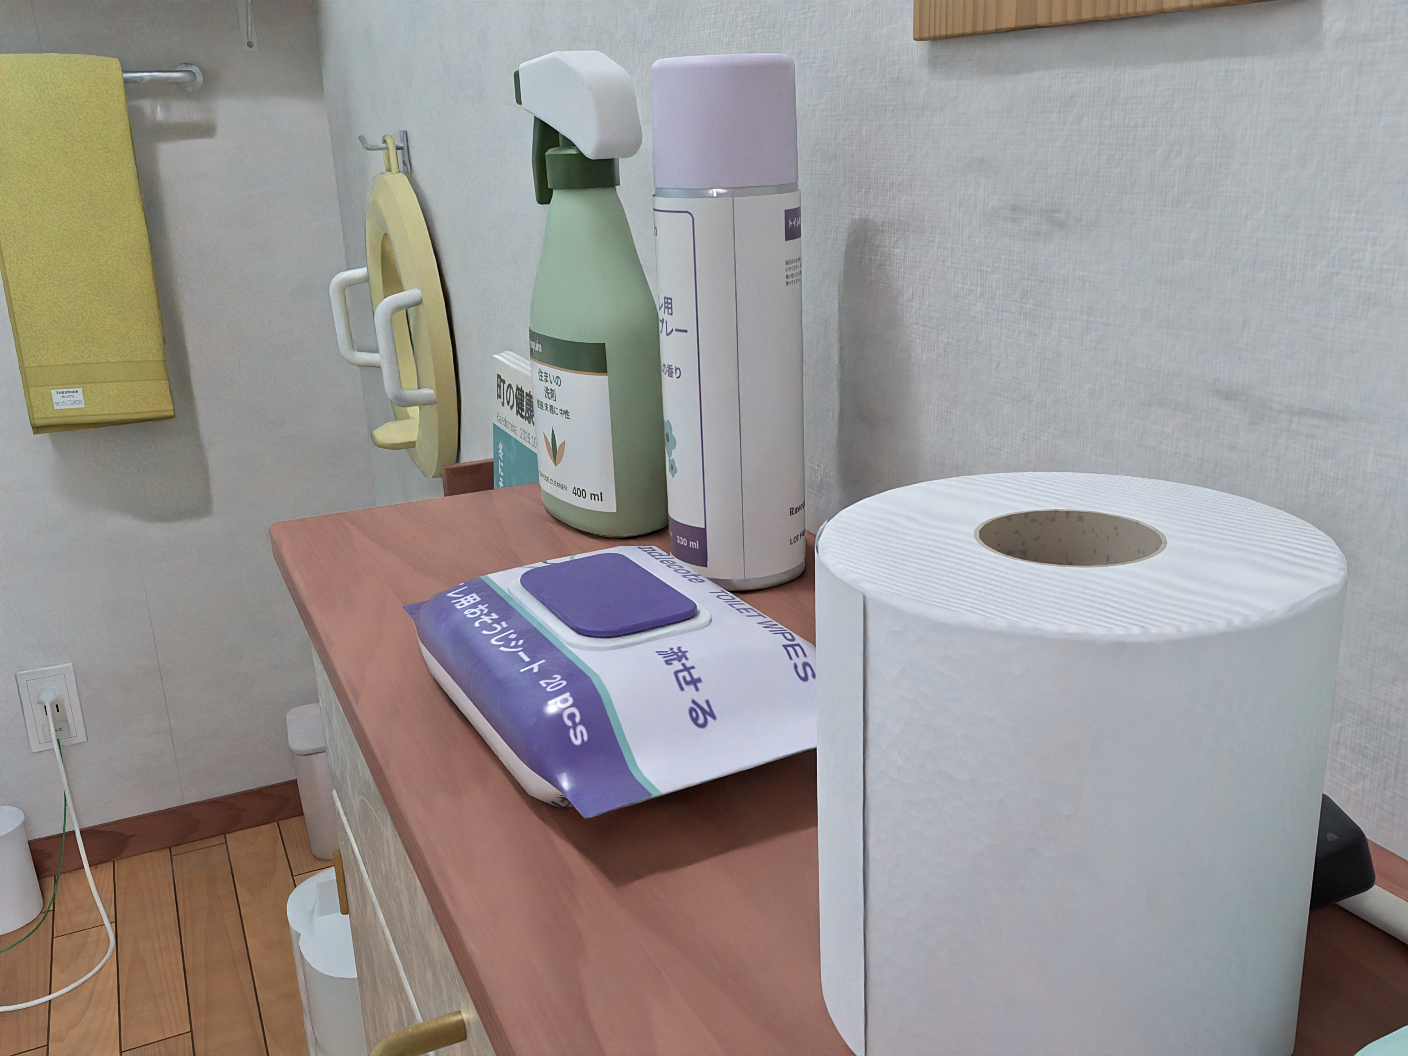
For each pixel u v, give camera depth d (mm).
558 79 615
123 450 1763
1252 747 243
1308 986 314
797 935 339
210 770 1930
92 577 1790
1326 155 354
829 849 292
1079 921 251
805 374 642
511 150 1026
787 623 543
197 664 1881
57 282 1601
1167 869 247
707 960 331
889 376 572
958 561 270
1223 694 237
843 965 294
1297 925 271
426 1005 524
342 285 1487
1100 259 439
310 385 1840
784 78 524
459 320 1274
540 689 397
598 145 598
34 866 1855
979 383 512
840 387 613
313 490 1882
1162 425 425
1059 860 248
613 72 602
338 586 607
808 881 363
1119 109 421
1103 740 238
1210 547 272
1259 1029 269
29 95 1540
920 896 265
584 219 626
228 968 1649
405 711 476
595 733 385
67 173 1574
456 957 360
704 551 576
